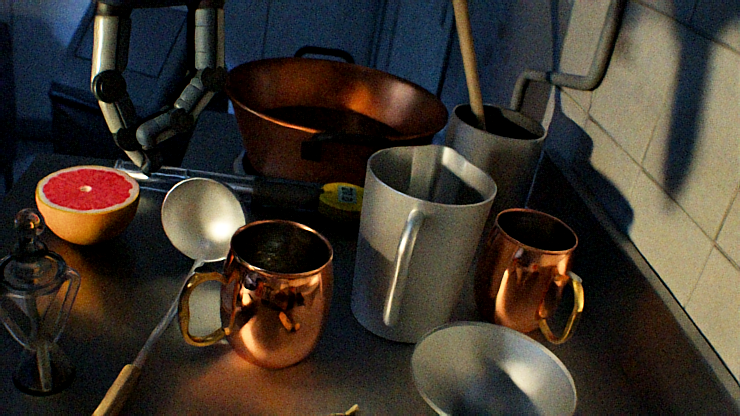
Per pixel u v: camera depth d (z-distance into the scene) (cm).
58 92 161.0
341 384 55.9
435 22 168.7
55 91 161.3
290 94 130.0
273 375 55.3
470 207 55.1
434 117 120.1
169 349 55.6
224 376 54.1
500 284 63.8
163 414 49.2
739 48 53.9
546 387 52.2
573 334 68.1
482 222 57.8
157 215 73.9
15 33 252.2
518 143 71.4
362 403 54.3
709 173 57.1
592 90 81.3
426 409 55.0
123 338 55.6
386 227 56.8
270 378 54.9
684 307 59.1
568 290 75.6
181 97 35.5
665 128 64.7
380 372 58.1
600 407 58.6
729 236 53.5
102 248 66.4
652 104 67.4
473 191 63.1
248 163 117.9
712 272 55.3
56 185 64.5
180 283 63.9
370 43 270.8
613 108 75.7
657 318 59.3
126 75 157.8
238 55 267.7
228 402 51.7
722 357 52.6
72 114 162.5
